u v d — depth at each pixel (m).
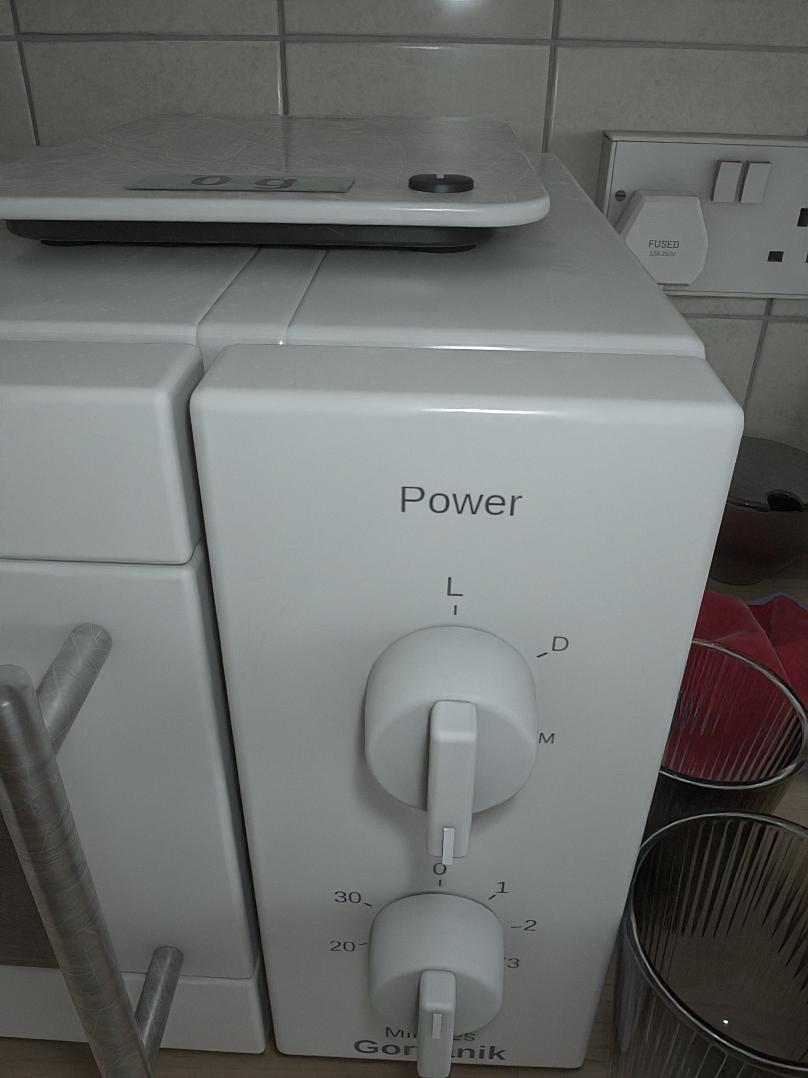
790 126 0.483
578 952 0.245
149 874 0.235
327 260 0.235
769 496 0.500
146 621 0.186
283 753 0.206
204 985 0.264
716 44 0.464
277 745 0.205
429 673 0.171
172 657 0.192
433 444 0.160
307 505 0.169
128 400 0.159
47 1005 0.275
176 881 0.236
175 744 0.206
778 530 0.503
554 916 0.237
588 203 0.312
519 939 0.243
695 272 0.471
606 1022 0.312
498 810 0.214
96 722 0.204
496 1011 0.225
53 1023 0.281
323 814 0.218
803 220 0.481
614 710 0.194
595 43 0.467
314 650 0.189
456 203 0.214
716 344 0.553
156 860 0.231
